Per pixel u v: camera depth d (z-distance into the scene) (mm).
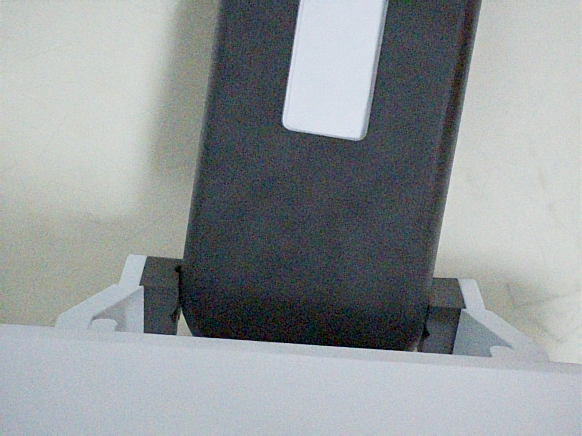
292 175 221
